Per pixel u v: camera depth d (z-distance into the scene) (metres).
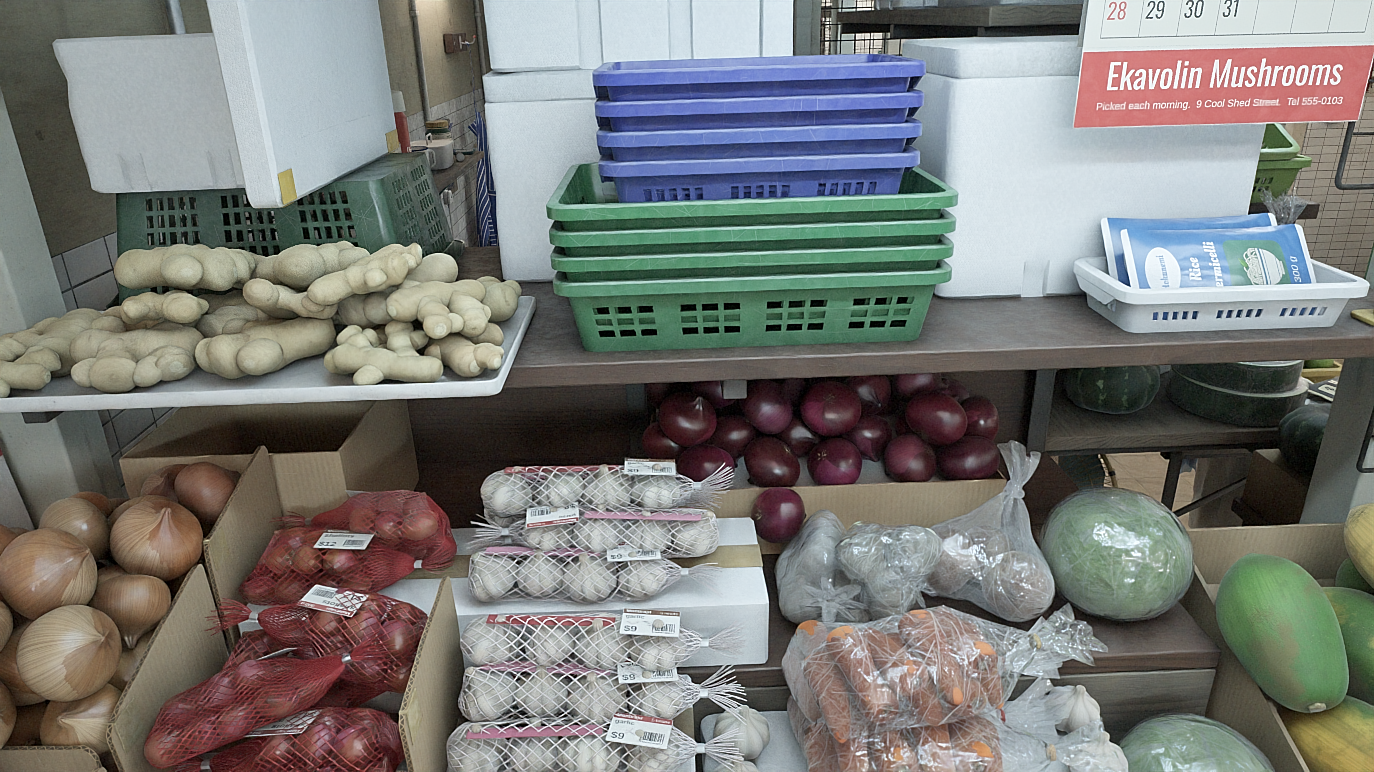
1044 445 1.403
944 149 0.992
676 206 0.836
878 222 0.847
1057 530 1.017
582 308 0.888
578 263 0.855
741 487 1.177
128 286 0.897
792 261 0.858
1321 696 0.854
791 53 1.071
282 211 1.055
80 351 0.840
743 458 1.222
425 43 3.097
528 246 1.145
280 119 0.898
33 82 1.150
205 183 1.022
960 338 0.919
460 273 1.220
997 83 0.948
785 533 1.074
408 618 0.871
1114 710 0.991
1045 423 1.388
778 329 0.954
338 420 1.343
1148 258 0.935
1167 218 0.994
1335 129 5.279
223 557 0.927
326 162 1.017
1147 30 0.868
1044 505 1.258
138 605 0.800
